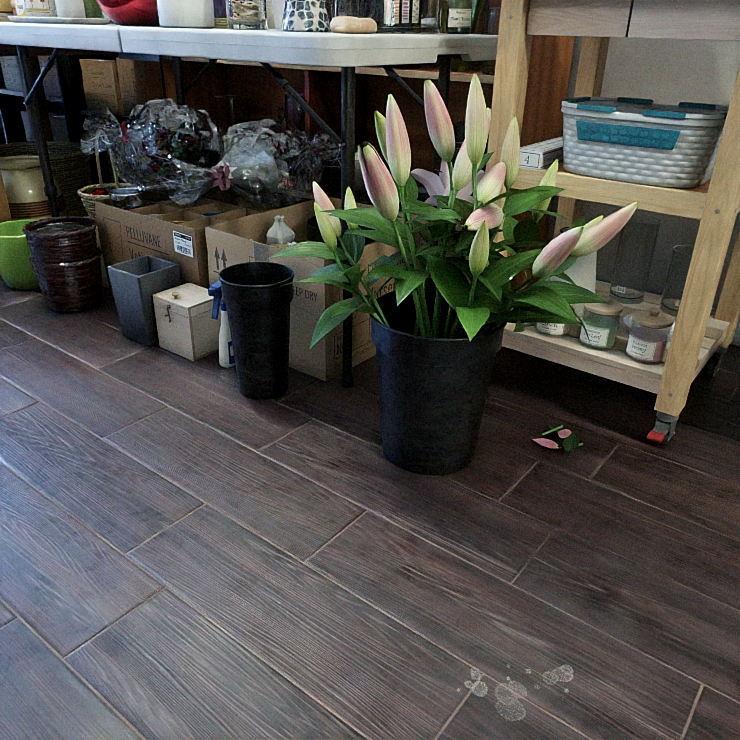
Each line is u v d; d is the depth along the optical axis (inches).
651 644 36.55
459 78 67.73
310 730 31.69
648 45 67.02
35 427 54.49
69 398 58.75
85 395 59.27
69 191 101.07
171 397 59.29
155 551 42.10
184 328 64.50
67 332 71.04
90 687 33.58
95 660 34.88
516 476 49.97
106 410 57.09
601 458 52.30
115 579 39.93
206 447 52.47
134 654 35.26
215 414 56.90
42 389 60.06
